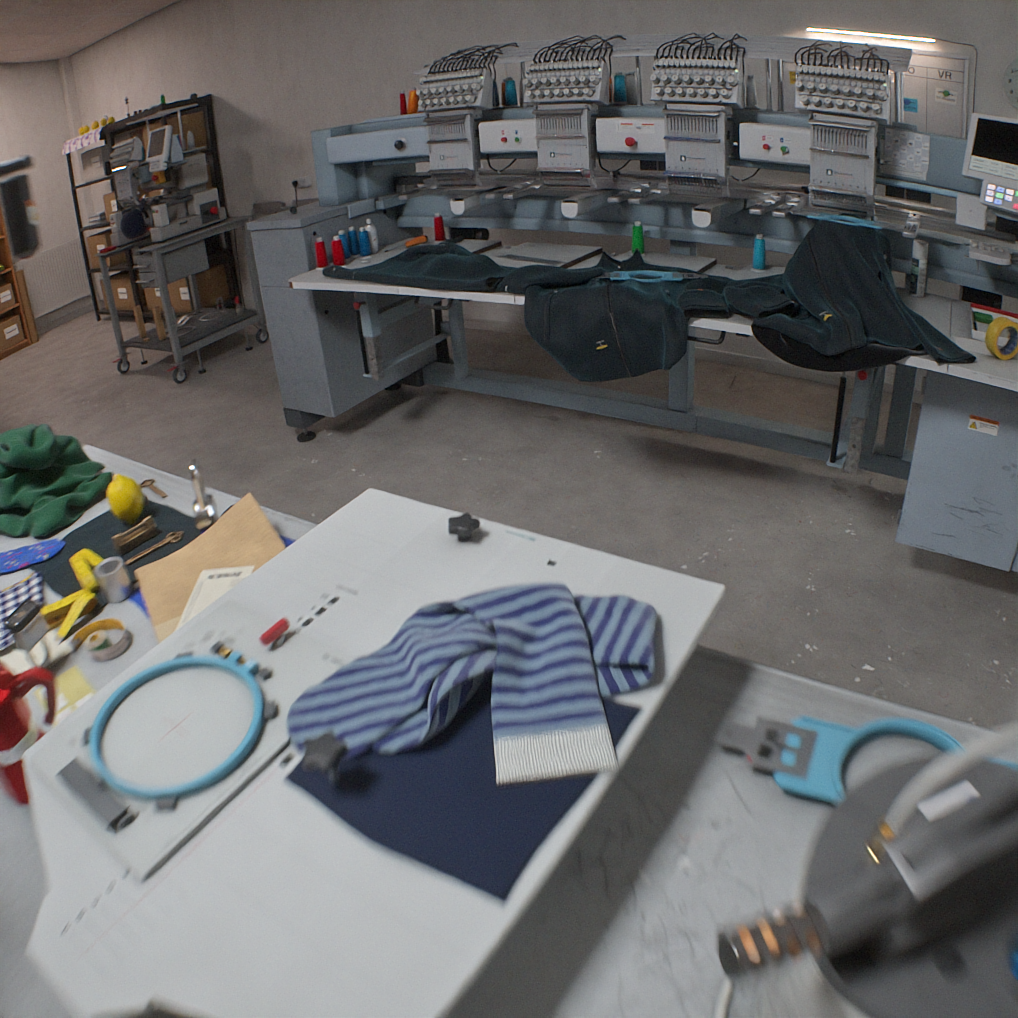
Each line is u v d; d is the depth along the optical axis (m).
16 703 0.601
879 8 2.459
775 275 2.161
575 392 3.178
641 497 2.735
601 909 0.542
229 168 4.958
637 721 0.588
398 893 0.464
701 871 0.563
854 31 2.526
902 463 2.540
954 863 0.255
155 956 0.408
